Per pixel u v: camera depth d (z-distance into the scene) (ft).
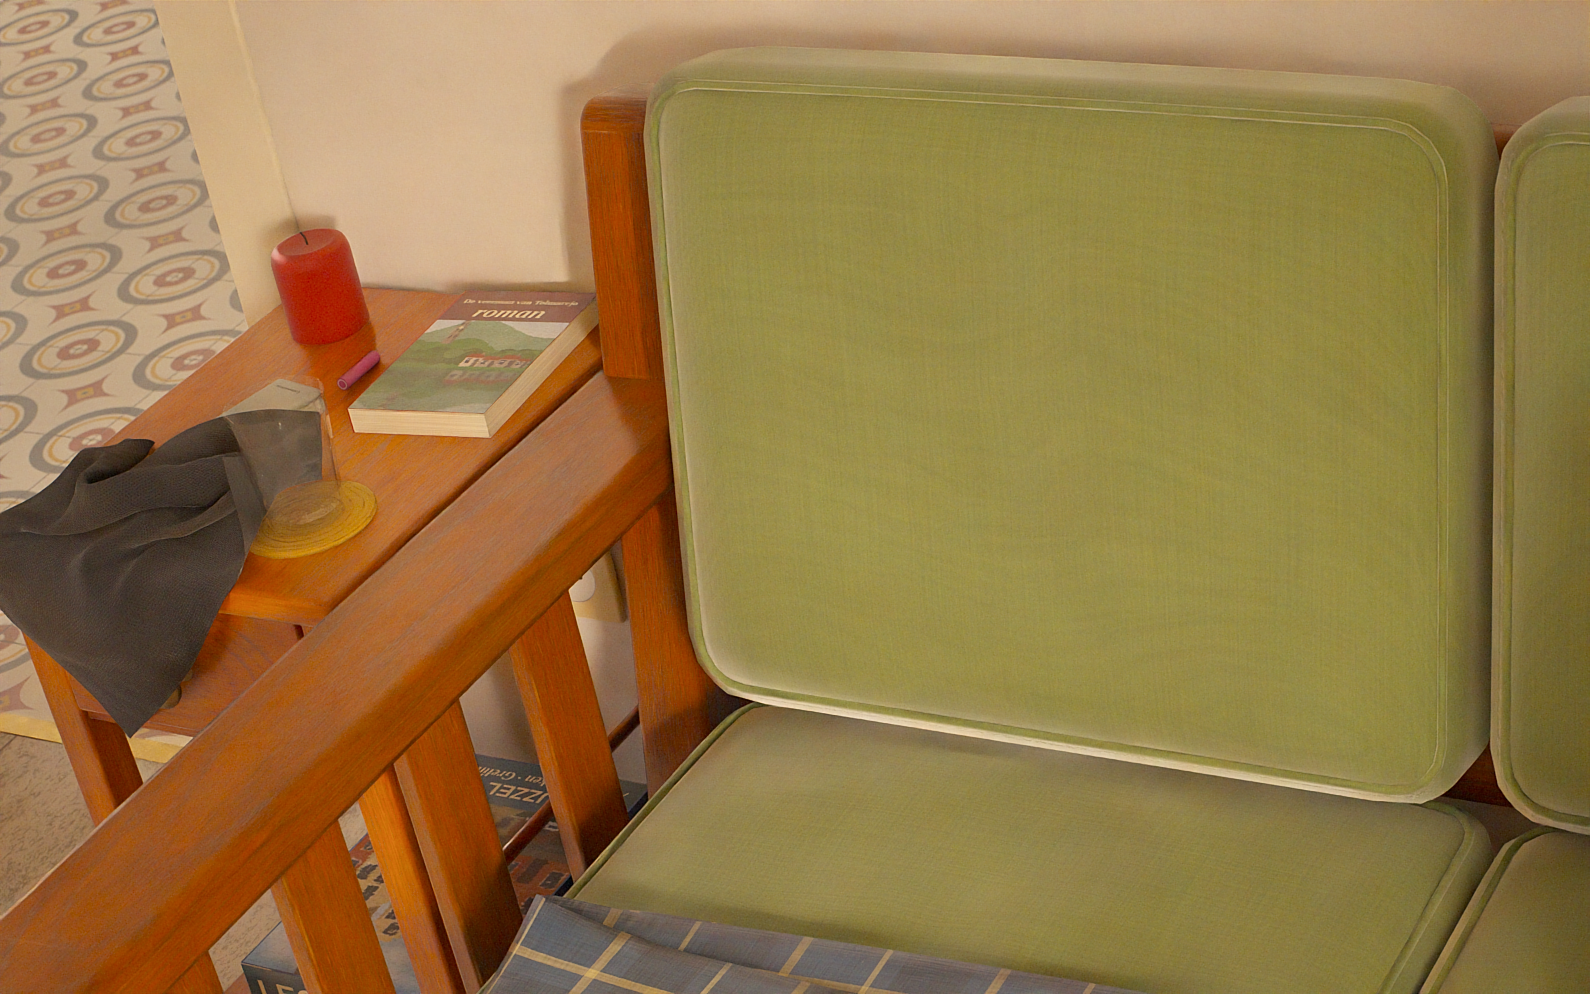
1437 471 5.778
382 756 5.902
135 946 5.357
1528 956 5.783
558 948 6.051
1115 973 5.887
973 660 6.365
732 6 6.811
